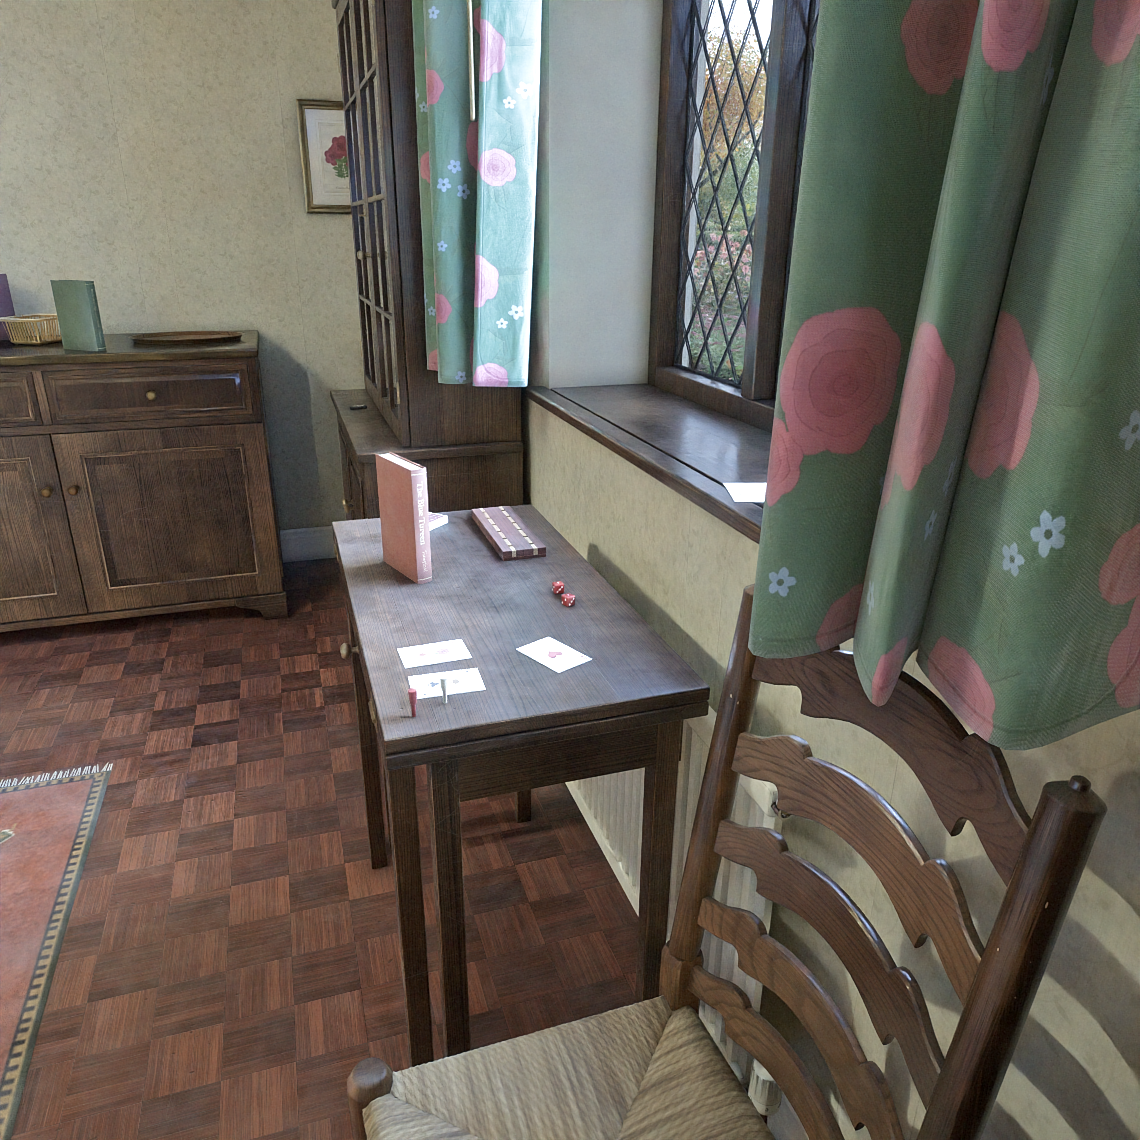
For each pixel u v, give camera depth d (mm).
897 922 969
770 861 837
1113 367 464
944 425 550
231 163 2982
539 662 1120
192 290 3081
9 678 2598
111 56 2777
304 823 1972
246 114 2946
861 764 1002
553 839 1925
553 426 2007
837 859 1071
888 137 558
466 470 2172
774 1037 850
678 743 1114
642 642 1177
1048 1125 788
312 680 2597
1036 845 537
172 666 2675
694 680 1078
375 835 1803
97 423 2622
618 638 1188
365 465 2089
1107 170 435
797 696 1118
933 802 652
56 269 2933
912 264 613
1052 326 487
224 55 2869
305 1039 1446
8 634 2879
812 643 691
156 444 2693
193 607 2903
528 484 2274
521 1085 879
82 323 2570
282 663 2698
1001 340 552
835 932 759
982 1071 581
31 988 1534
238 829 1951
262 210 3061
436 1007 1507
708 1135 828
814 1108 790
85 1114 1322
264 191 3043
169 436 2697
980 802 605
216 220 3028
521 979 1565
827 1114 778
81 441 2625
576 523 1921
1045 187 505
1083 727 592
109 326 3041
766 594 669
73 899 1742
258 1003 1513
